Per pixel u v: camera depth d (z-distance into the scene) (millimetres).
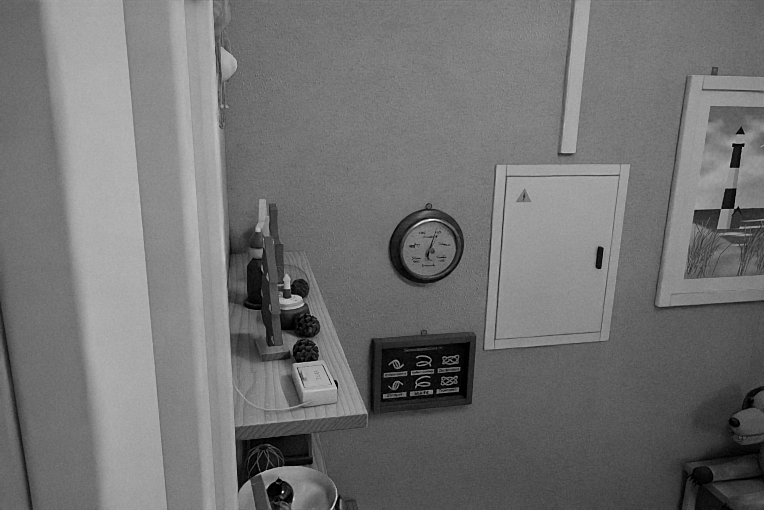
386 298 1492
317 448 1187
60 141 104
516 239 1519
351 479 1605
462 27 1362
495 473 1704
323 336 894
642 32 1460
